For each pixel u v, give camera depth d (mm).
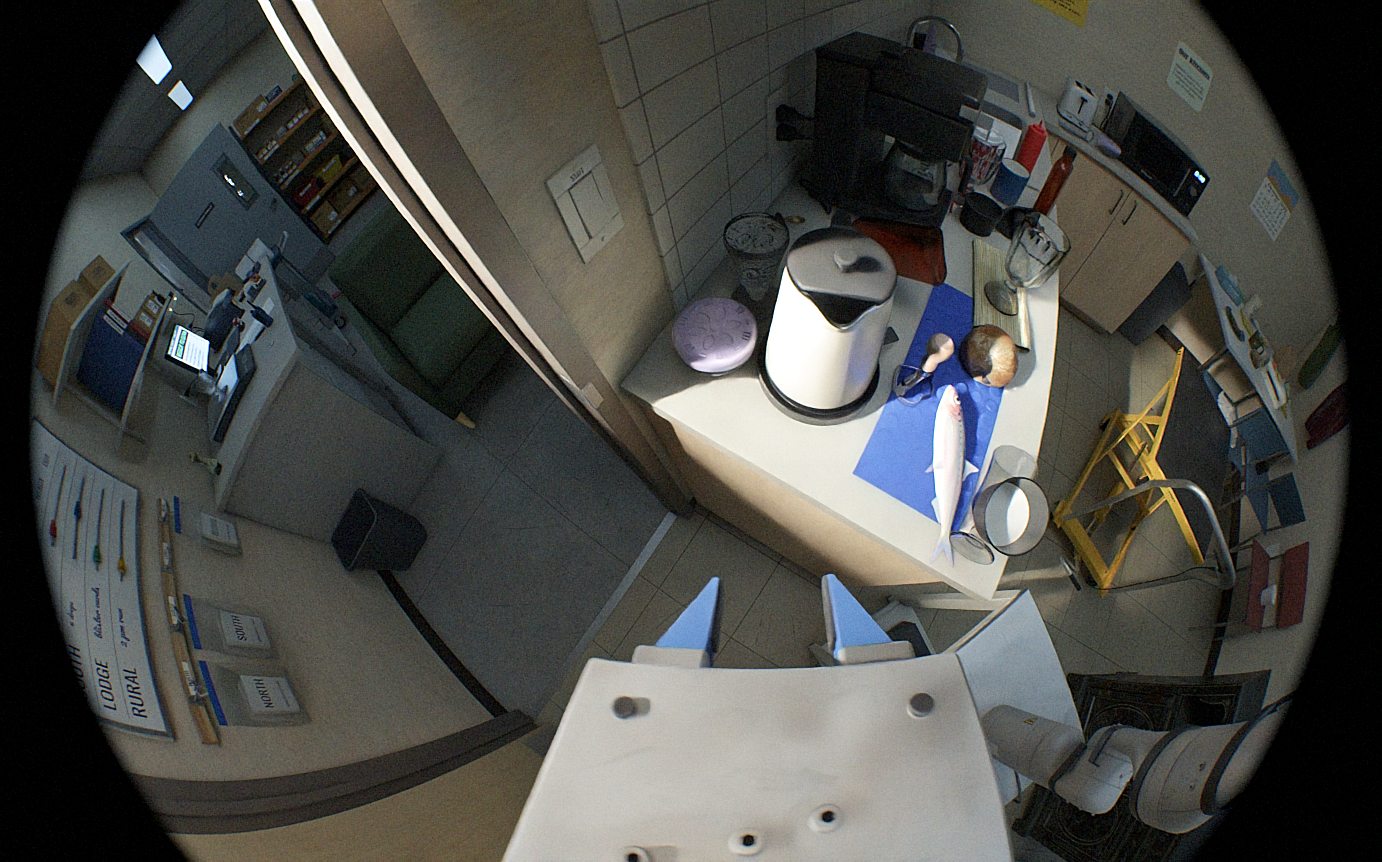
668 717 77
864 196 654
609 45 260
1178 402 658
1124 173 722
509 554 1473
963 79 372
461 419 1620
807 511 638
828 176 640
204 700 242
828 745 64
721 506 1174
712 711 78
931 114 412
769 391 546
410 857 324
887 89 422
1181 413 643
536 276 357
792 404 538
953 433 467
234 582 599
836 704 74
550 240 361
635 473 930
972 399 515
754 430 552
